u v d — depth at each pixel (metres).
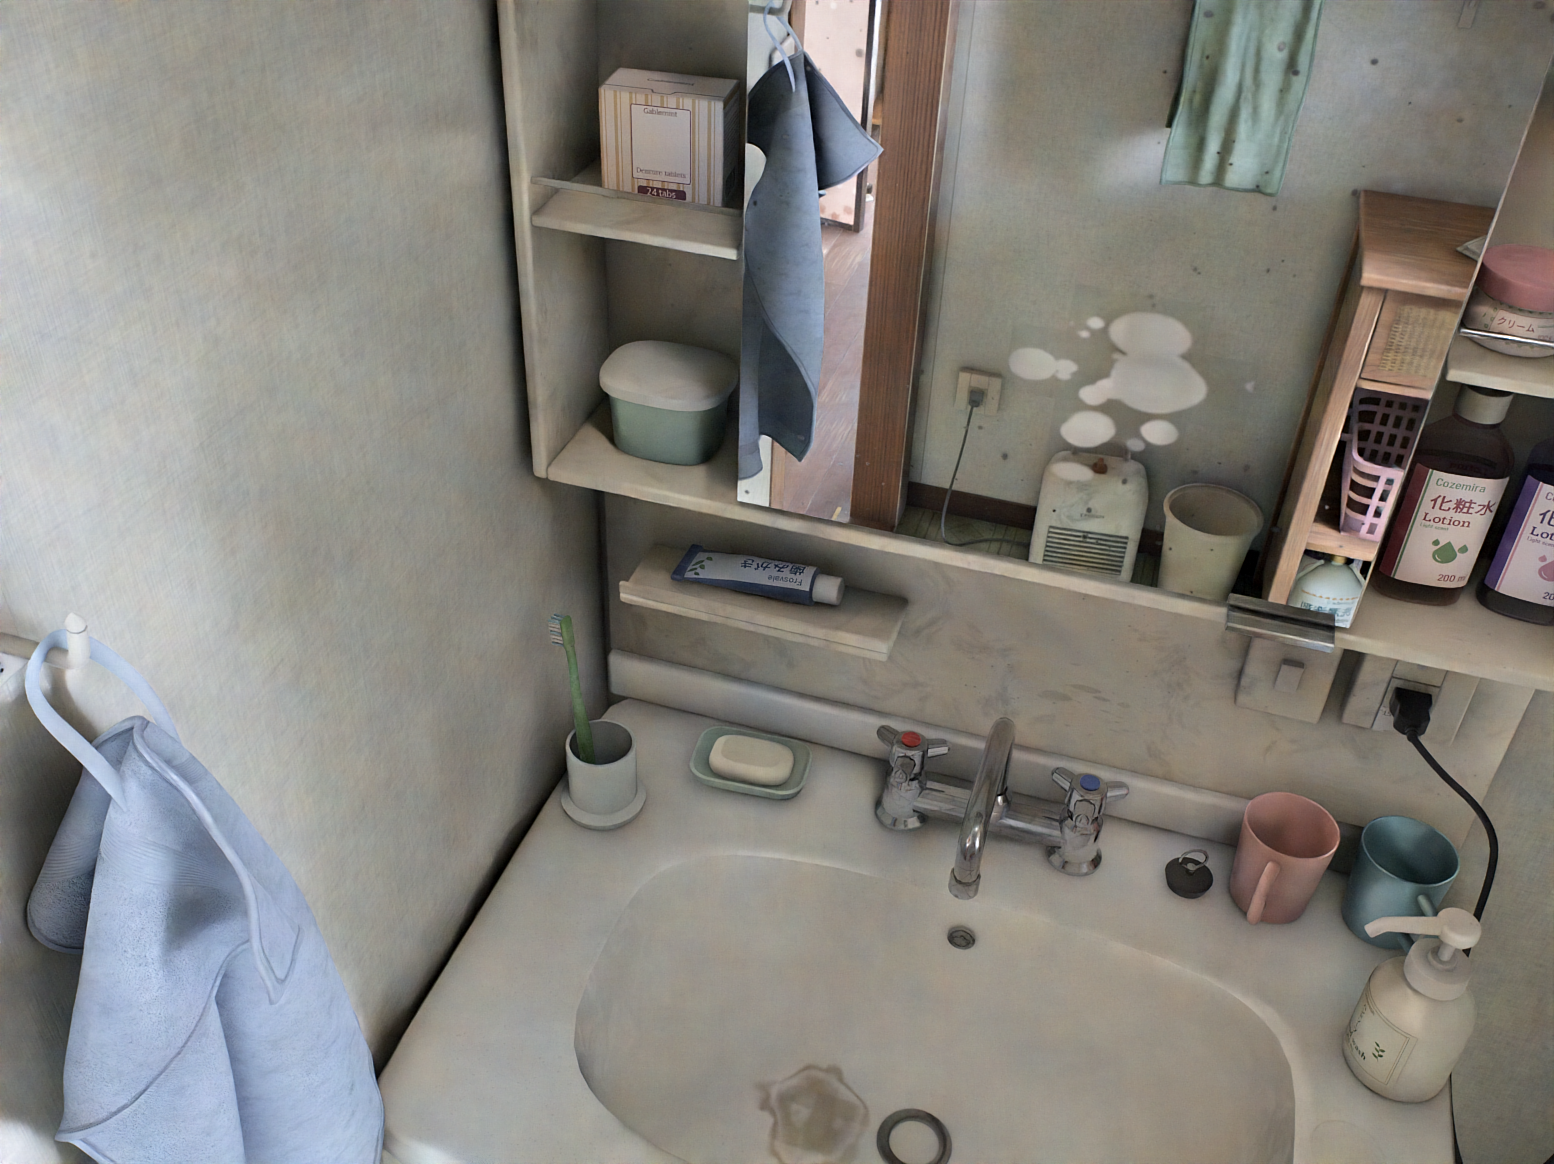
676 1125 1.191
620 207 0.987
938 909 1.220
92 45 0.596
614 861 1.221
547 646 1.233
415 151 0.857
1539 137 0.872
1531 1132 1.371
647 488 1.073
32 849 0.665
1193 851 1.196
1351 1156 1.027
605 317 1.142
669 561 1.247
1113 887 1.216
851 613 1.199
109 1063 0.648
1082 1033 1.233
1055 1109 1.218
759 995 1.290
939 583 1.200
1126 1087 1.223
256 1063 0.728
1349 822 1.212
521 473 1.104
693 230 0.962
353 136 0.792
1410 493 0.947
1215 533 0.949
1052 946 1.201
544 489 1.154
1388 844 1.189
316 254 0.782
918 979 1.266
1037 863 1.234
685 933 1.265
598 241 1.096
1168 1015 1.186
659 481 1.080
